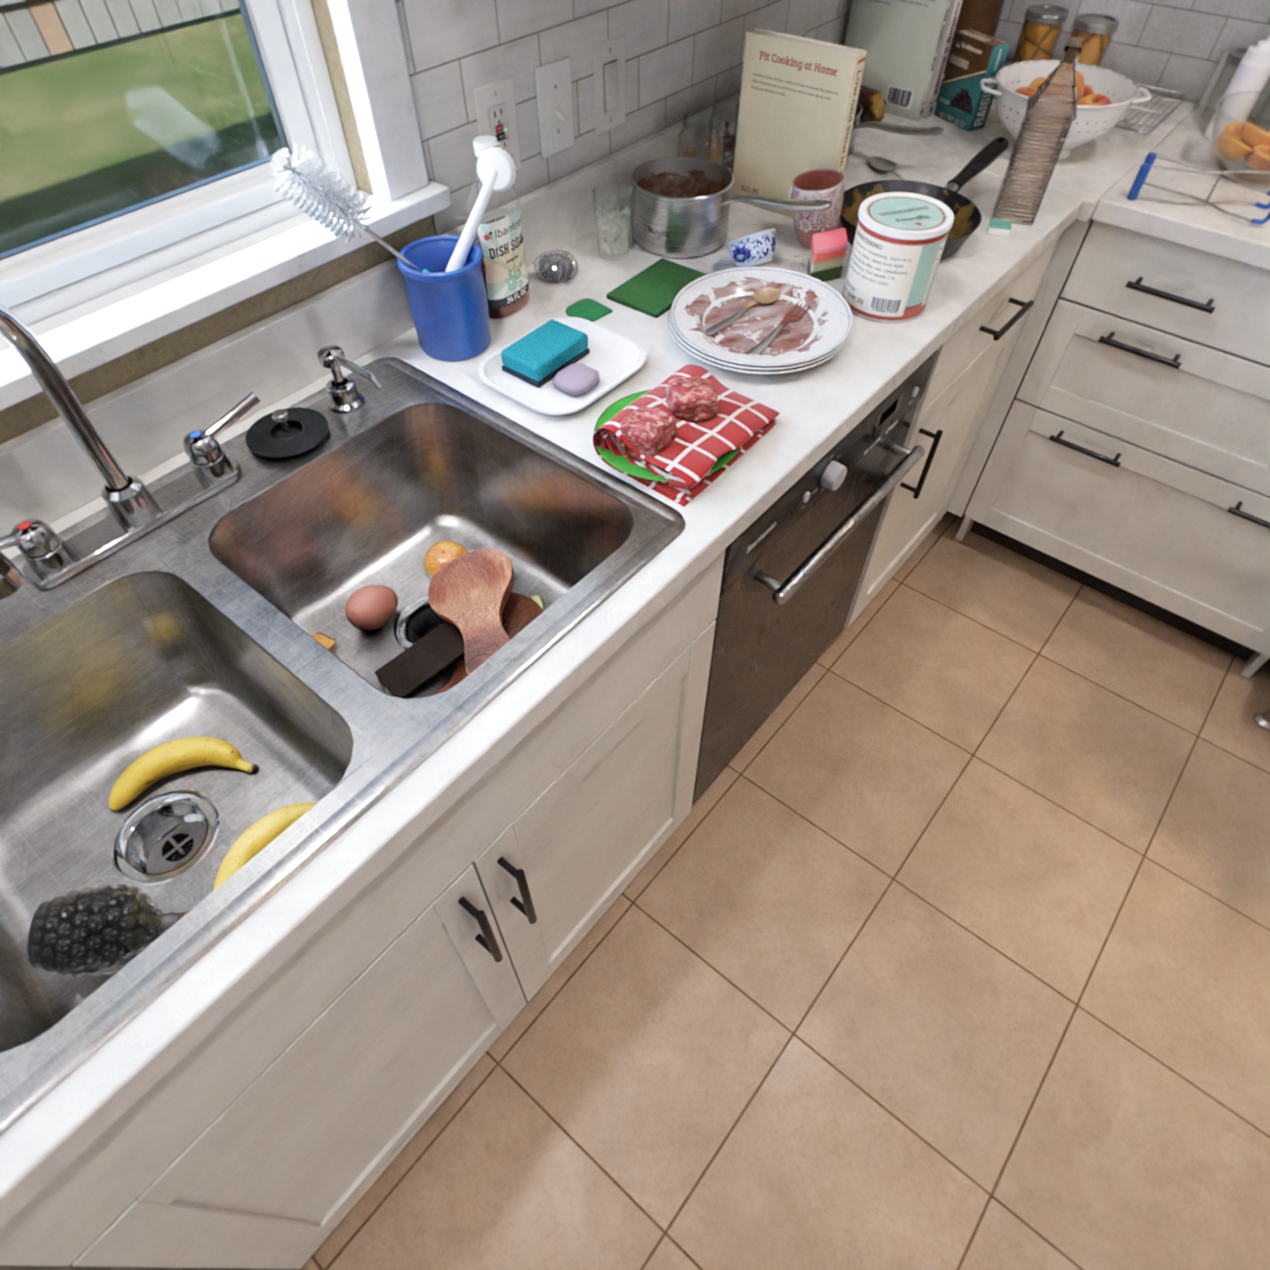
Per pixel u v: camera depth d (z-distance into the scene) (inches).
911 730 72.02
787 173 54.51
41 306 34.74
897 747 70.92
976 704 73.77
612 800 46.88
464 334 43.87
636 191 51.11
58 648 34.05
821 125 51.21
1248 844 65.12
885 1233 49.24
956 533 87.94
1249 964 59.21
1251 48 60.39
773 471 39.09
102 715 37.21
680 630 40.56
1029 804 67.41
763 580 45.66
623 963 59.36
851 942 60.28
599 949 60.00
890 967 59.13
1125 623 79.82
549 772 36.70
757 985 58.36
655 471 37.99
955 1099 53.76
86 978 31.82
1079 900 62.25
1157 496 69.52
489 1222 49.63
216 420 40.61
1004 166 61.81
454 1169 51.36
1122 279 61.00
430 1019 41.79
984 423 75.46
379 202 42.30
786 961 59.42
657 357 45.36
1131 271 60.30
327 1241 49.06
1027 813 66.89
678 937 60.54
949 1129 52.68
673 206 49.97
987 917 61.44
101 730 37.51
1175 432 65.30
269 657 32.13
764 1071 54.84
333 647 42.33
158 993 23.93
